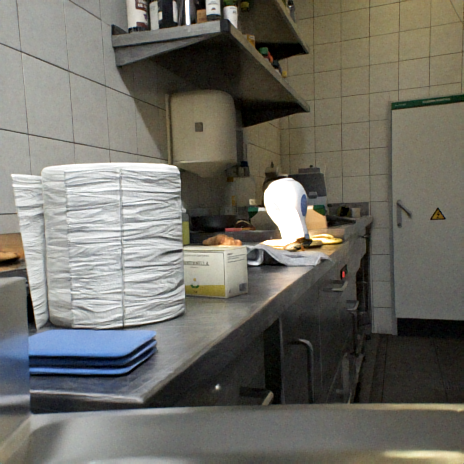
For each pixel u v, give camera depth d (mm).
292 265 1267
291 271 1171
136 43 1794
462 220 3917
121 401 423
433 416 383
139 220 667
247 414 389
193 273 881
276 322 949
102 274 655
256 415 388
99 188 653
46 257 719
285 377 970
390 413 386
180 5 1858
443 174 3935
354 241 2640
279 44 3079
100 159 1733
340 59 4163
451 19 3922
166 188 696
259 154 3689
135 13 1807
